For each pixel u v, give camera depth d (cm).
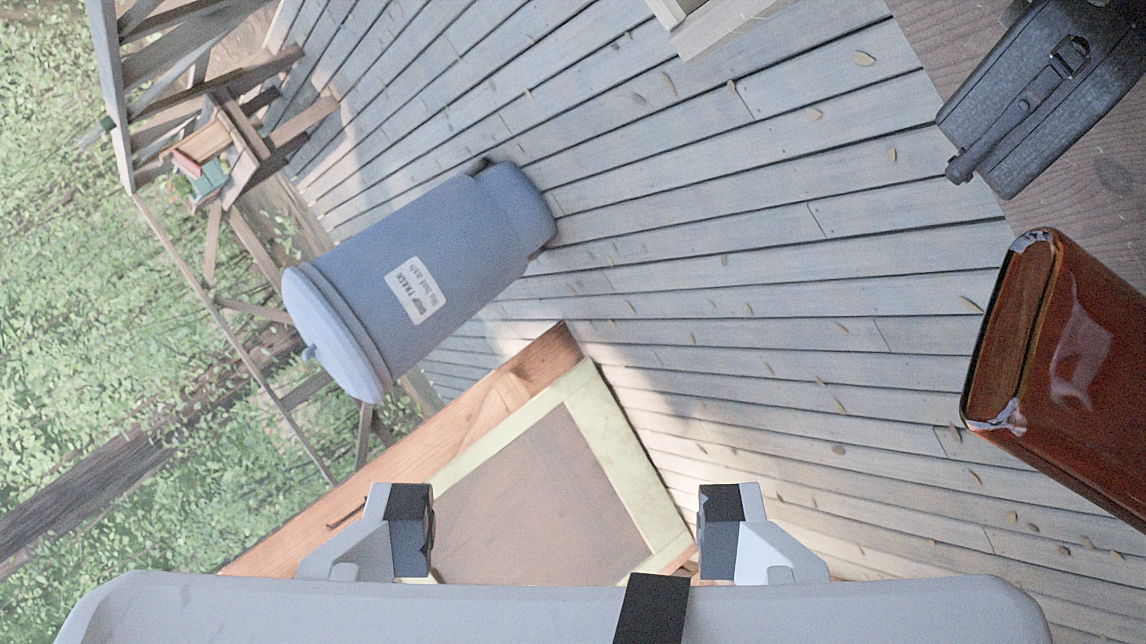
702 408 325.9
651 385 352.7
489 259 331.9
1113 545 176.3
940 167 170.4
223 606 21.9
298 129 473.0
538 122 307.5
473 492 381.8
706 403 320.8
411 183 455.3
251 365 657.8
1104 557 180.8
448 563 381.6
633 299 323.7
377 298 321.4
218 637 21.1
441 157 400.8
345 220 614.5
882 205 191.3
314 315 319.7
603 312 352.0
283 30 483.3
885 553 269.7
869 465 251.7
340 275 325.0
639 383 361.5
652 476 395.2
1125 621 182.3
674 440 364.1
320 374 666.0
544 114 300.3
